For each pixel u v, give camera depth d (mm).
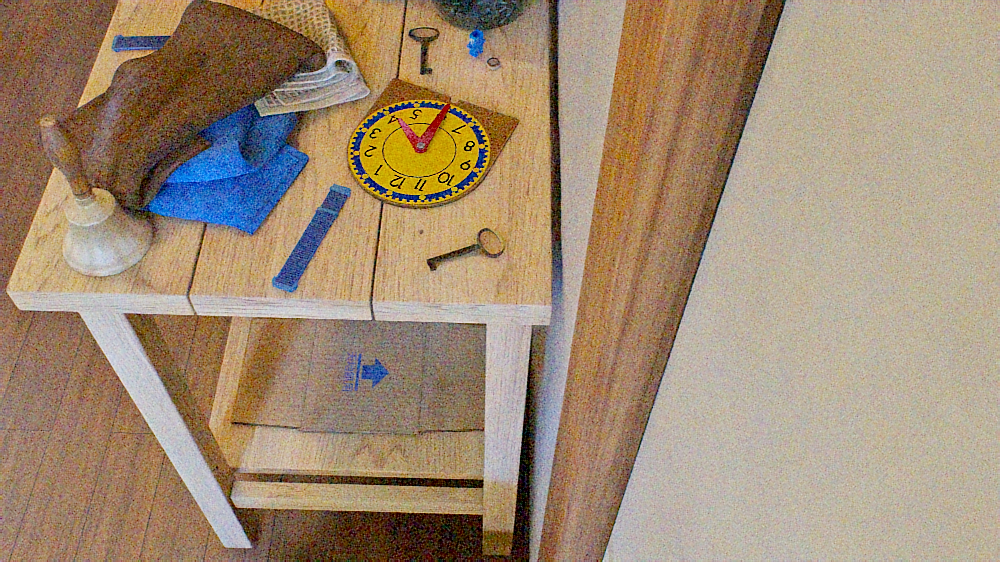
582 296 695
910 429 227
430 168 954
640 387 618
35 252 890
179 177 908
